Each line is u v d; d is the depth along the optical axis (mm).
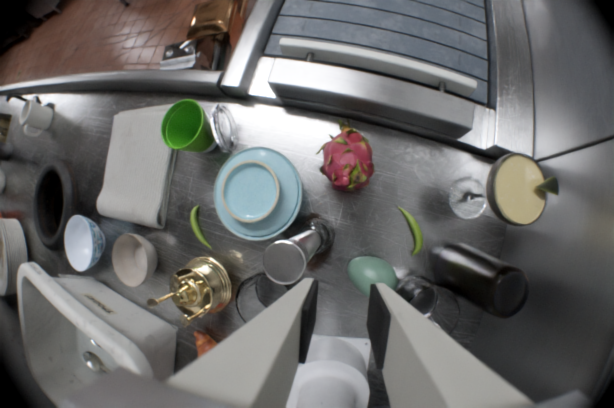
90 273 450
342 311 381
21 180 523
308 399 252
